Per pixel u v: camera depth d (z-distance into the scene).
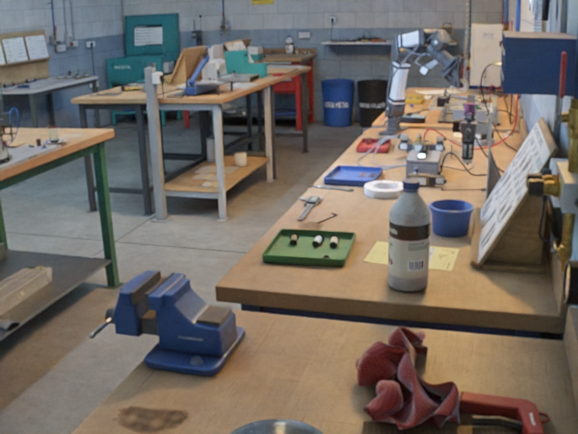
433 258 1.602
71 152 3.122
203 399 1.049
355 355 1.172
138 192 4.939
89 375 2.787
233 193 5.482
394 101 3.068
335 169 2.417
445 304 1.358
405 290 1.419
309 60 8.330
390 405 0.958
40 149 2.959
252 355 1.182
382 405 0.957
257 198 5.321
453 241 1.714
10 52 6.797
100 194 3.528
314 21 8.349
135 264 4.019
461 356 1.153
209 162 5.641
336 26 8.291
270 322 1.305
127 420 0.994
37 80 7.144
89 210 5.116
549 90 1.279
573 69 1.253
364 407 0.969
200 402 1.041
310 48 8.451
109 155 7.071
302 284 1.479
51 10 7.507
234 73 5.401
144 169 4.856
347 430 0.961
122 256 4.154
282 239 1.753
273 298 1.453
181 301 1.166
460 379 1.081
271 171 5.778
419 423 0.937
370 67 8.331
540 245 1.500
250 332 1.267
